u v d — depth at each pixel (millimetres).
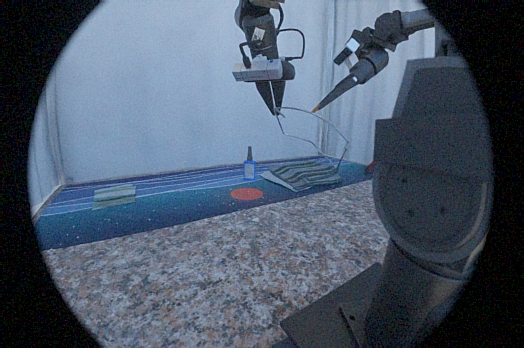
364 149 943
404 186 91
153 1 593
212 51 747
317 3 909
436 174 77
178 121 755
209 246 321
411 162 83
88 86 566
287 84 944
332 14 939
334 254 306
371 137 889
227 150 873
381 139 100
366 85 884
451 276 84
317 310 162
